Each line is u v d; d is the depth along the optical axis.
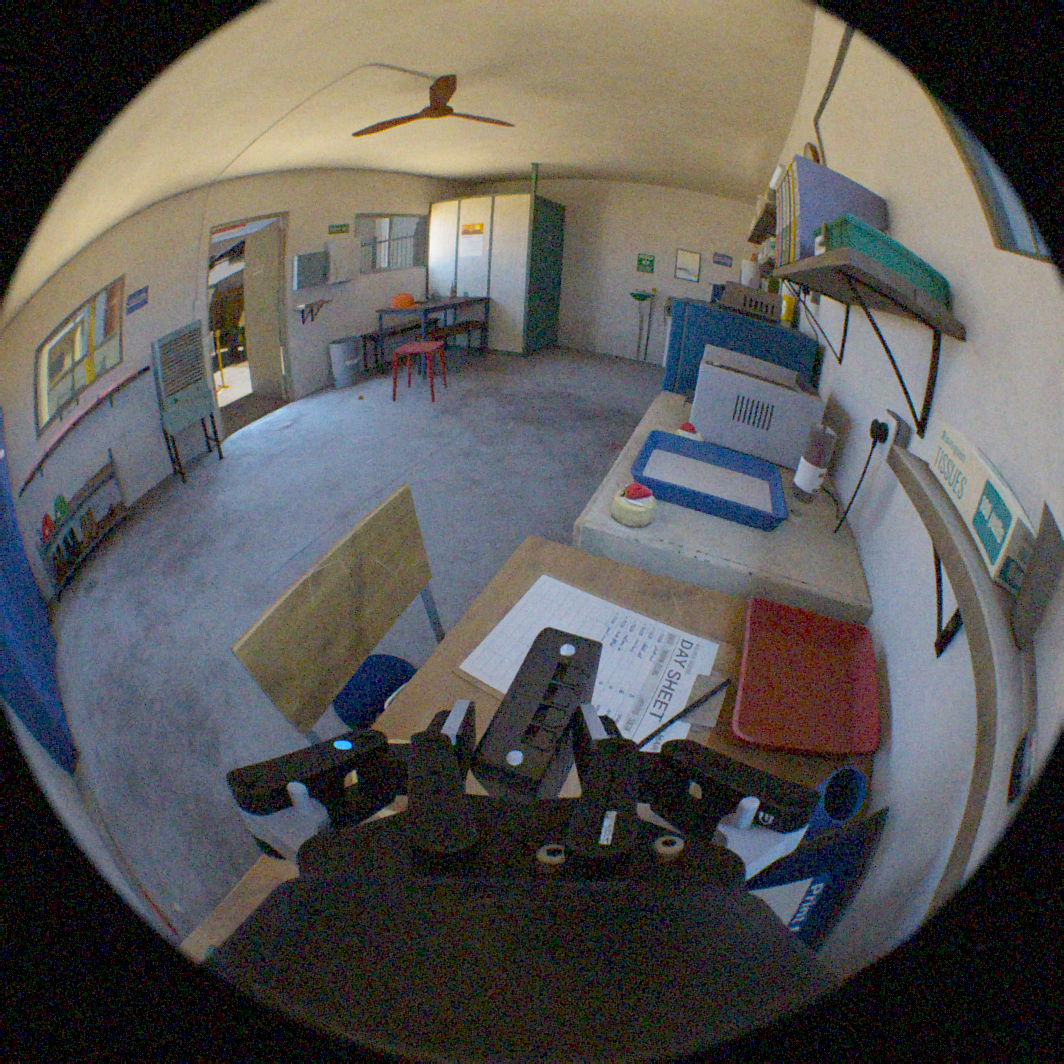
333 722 1.051
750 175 2.223
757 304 1.612
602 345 5.225
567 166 3.389
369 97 1.089
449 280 4.557
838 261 0.351
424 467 2.430
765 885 0.137
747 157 1.797
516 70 1.026
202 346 1.954
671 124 1.622
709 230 3.775
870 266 0.295
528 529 1.982
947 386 0.324
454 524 1.982
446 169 3.458
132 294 1.190
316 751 0.078
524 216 3.768
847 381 0.880
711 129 1.493
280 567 1.614
